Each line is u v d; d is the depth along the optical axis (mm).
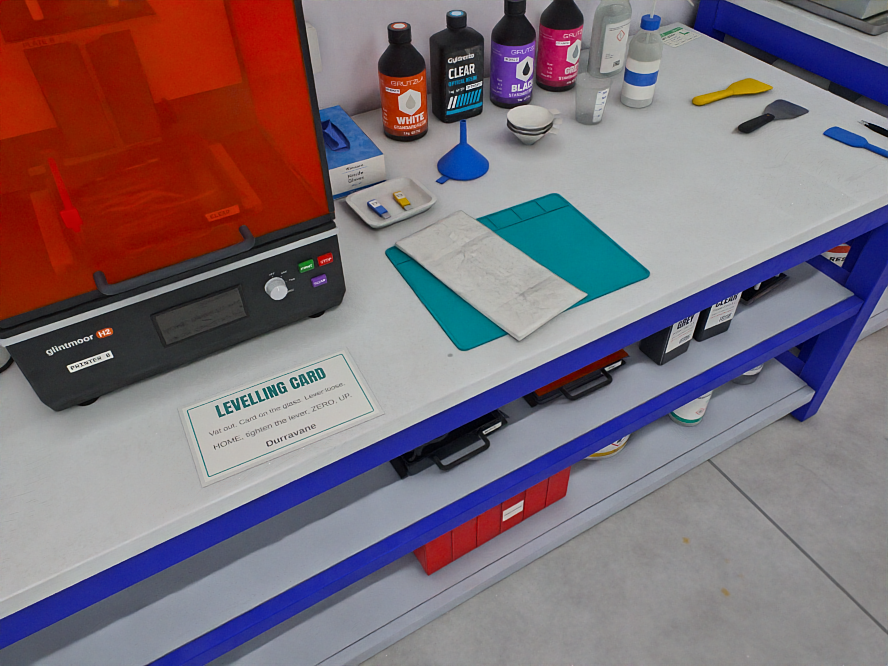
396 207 1273
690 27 1917
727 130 1455
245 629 1097
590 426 1359
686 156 1388
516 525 1556
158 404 960
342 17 1405
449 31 1393
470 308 1083
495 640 1520
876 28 1509
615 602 1575
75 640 1088
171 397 968
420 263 1155
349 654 1369
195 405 956
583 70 1662
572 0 1484
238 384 983
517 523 1549
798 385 1832
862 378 2031
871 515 1723
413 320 1069
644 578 1614
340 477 979
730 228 1221
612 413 1381
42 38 721
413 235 1203
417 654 1502
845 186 1304
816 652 1498
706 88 1587
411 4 1464
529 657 1494
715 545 1670
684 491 1774
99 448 910
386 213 1249
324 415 940
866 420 1925
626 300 1094
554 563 1642
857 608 1563
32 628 844
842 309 1584
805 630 1530
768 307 1589
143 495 859
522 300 1086
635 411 1386
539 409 1391
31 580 786
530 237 1207
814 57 1626
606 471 1653
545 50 1533
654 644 1511
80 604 861
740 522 1712
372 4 1421
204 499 853
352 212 1271
